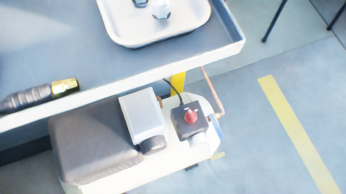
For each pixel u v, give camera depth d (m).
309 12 1.387
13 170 1.022
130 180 0.757
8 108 0.264
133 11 0.338
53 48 0.314
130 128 0.566
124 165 0.605
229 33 0.330
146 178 0.780
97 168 0.559
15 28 0.323
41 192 0.995
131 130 0.564
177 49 0.320
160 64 0.311
